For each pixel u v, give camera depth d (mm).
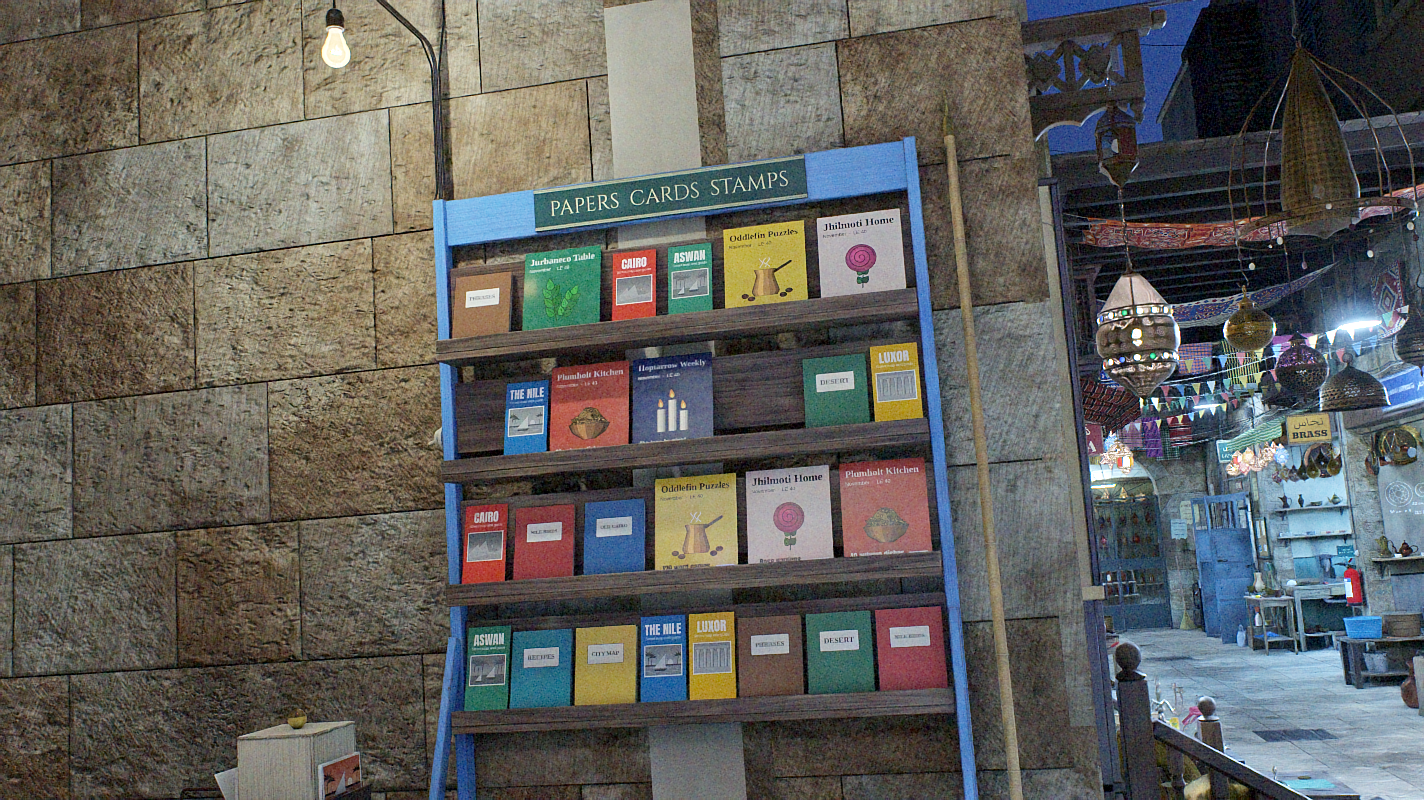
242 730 3156
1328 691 12474
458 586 2912
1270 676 13893
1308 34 13452
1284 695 12385
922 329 2843
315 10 3351
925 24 3004
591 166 3147
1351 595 13053
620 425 2943
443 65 3254
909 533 2774
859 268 2874
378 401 3183
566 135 3160
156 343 3336
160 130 3408
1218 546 17823
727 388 2944
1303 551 16711
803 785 2856
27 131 3498
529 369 3109
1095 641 3342
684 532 2890
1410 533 12924
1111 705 3315
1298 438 13479
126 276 3379
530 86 3207
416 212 3221
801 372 2912
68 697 3272
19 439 3389
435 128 3179
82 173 3445
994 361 2877
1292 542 16751
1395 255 11251
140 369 3337
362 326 3215
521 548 2957
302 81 3339
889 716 2835
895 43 3010
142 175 3404
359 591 3134
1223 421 18898
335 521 3168
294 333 3254
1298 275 13994
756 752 2885
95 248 3409
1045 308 2866
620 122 3133
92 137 3451
